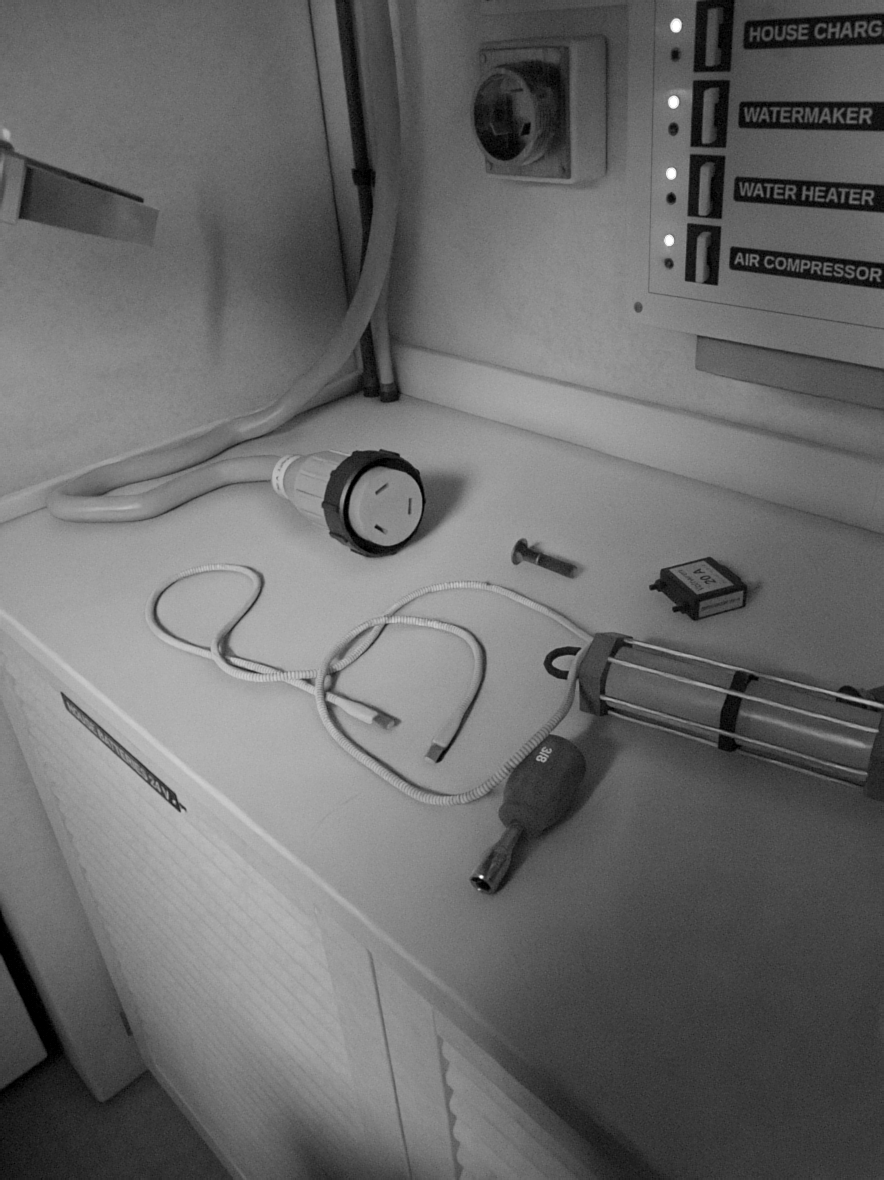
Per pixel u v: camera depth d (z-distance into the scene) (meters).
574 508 0.875
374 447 1.033
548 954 0.468
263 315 1.112
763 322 0.653
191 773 0.603
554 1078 0.414
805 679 0.637
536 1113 0.471
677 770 0.572
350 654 0.690
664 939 0.470
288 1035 0.749
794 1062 0.412
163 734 0.636
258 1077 0.887
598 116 0.825
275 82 1.032
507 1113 0.504
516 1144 0.512
